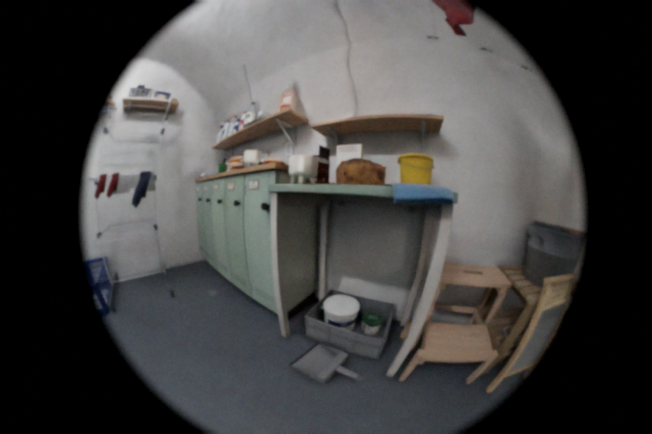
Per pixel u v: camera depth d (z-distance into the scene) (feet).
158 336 0.882
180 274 3.145
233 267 3.021
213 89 3.060
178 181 3.466
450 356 0.986
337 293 3.035
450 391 0.705
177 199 3.518
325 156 1.920
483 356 0.705
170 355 0.730
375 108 2.445
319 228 3.383
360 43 1.713
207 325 1.889
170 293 2.070
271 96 3.112
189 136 3.453
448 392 0.705
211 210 3.347
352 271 3.126
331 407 0.903
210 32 0.979
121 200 1.444
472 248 2.069
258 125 3.018
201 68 2.118
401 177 2.114
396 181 2.612
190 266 3.793
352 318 2.356
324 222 3.125
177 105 2.299
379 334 2.341
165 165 2.896
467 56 0.985
